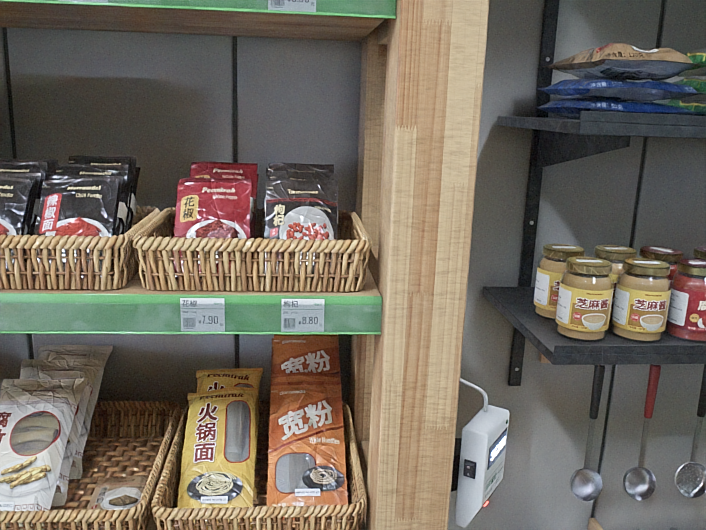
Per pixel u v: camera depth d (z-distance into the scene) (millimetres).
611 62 975
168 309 842
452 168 800
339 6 773
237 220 940
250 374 1244
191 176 1053
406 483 900
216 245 837
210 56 1205
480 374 1410
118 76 1199
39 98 1195
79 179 952
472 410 1429
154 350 1331
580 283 1022
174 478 1085
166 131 1230
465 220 818
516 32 1245
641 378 1448
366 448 1259
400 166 794
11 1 735
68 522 918
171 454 1070
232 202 952
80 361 1226
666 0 1256
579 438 1470
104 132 1220
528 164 1308
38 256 826
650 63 981
